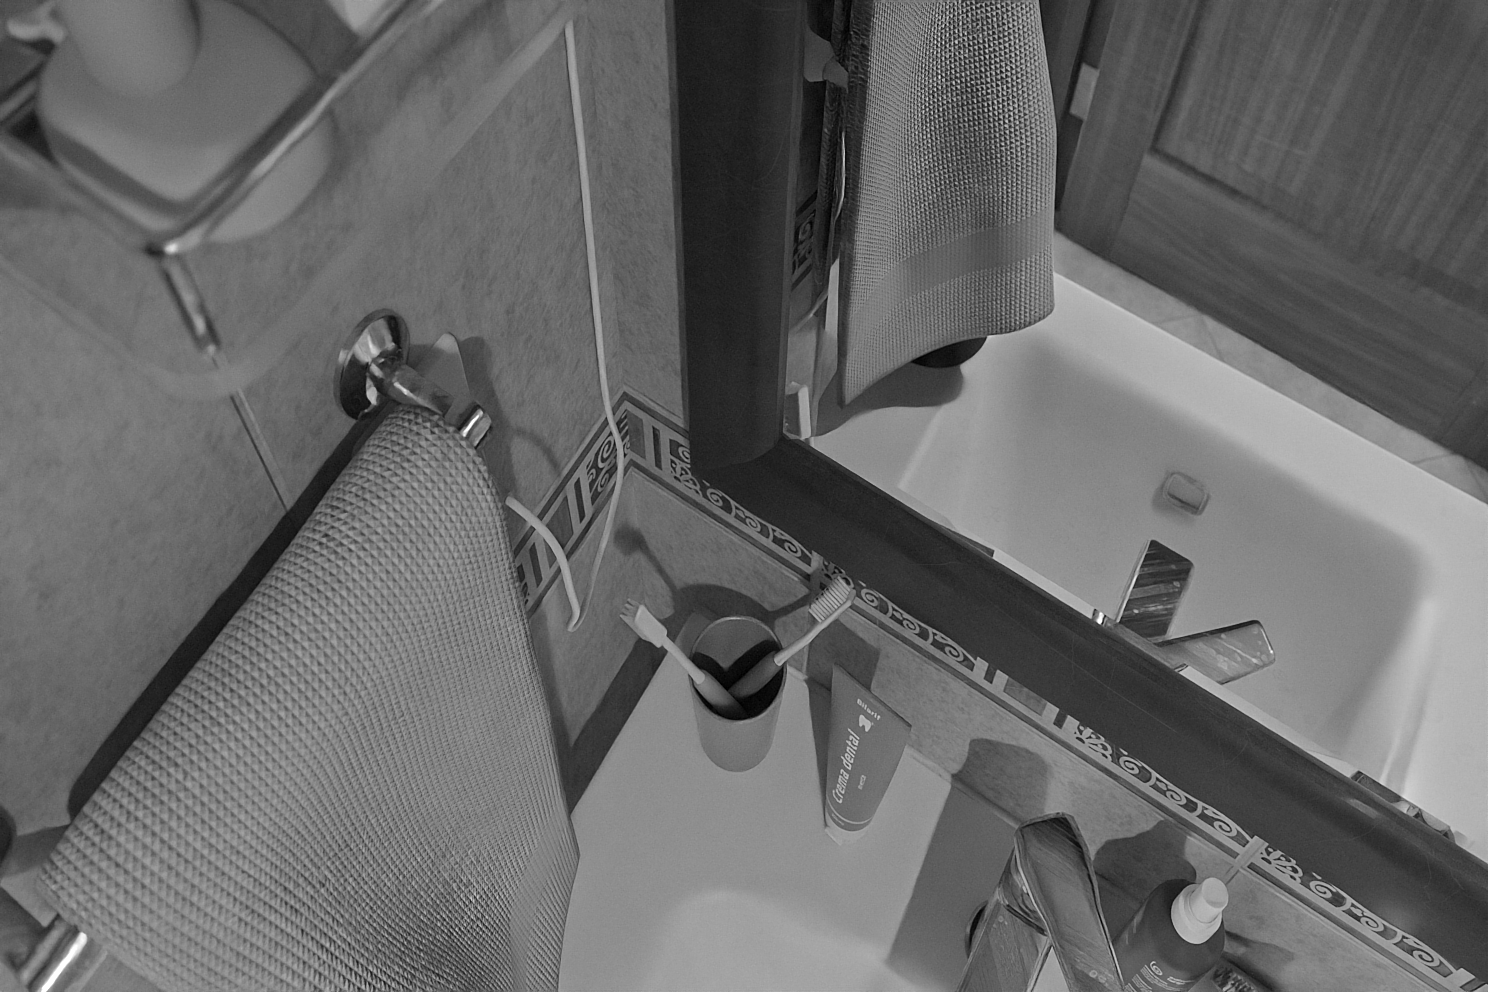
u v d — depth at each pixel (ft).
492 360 2.055
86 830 1.366
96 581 1.436
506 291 2.009
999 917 2.361
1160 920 2.341
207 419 1.497
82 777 1.547
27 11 1.084
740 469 2.331
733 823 2.827
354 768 1.609
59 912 1.333
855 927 2.723
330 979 1.596
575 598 2.005
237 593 1.683
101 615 1.465
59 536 1.359
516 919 2.274
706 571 2.930
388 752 1.674
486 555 1.692
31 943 1.349
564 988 2.652
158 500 1.476
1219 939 2.332
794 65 1.631
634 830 2.815
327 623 1.489
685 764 2.890
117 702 1.551
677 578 3.050
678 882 2.762
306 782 1.502
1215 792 2.109
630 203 2.154
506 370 2.110
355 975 1.642
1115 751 2.401
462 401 1.680
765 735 2.753
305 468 1.711
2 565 1.304
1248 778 2.034
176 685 1.643
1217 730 2.031
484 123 1.772
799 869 2.780
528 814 2.210
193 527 1.551
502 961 2.145
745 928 2.821
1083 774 2.529
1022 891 2.311
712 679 2.659
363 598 1.517
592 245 2.051
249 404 1.555
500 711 1.939
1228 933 2.611
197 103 0.988
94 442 1.351
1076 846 2.284
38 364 1.245
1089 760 2.480
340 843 1.641
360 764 1.619
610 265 2.309
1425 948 2.229
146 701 1.600
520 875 2.268
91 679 1.492
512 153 1.867
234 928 1.457
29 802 1.479
